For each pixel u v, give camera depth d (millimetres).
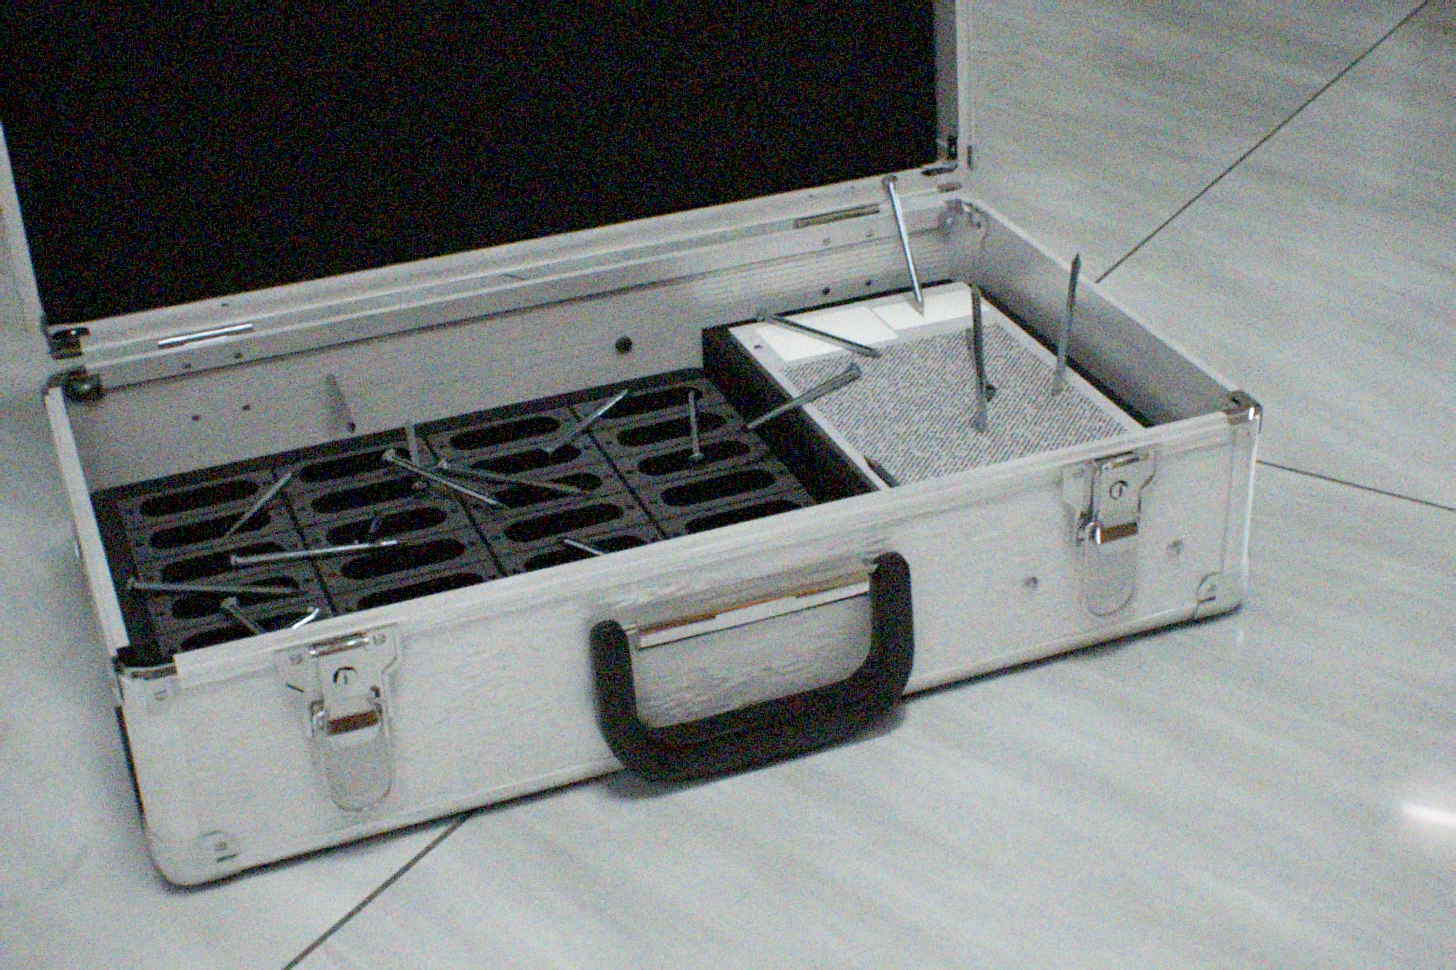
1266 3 1658
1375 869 770
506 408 1025
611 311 1028
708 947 748
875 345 1017
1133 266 1237
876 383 982
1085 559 858
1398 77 1499
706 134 1043
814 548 816
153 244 966
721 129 1045
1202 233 1275
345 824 794
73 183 944
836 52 1052
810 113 1059
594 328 1029
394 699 777
